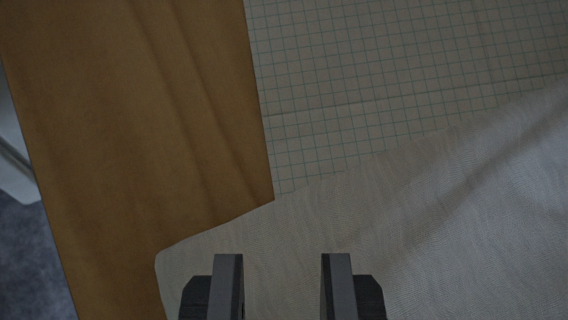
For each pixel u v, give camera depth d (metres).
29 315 1.099
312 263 0.244
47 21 0.286
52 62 0.282
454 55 0.283
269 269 0.242
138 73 0.281
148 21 0.286
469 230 0.250
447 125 0.275
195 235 0.248
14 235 1.132
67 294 1.108
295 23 0.286
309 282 0.242
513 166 0.254
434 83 0.280
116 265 0.261
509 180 0.254
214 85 0.280
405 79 0.280
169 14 0.287
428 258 0.247
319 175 0.270
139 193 0.268
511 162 0.254
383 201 0.249
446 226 0.250
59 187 0.269
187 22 0.286
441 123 0.275
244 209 0.267
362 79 0.280
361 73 0.280
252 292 0.240
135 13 0.287
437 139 0.255
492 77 0.280
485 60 0.282
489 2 0.289
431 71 0.281
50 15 0.287
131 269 0.261
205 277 0.177
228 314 0.160
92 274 0.260
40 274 1.116
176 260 0.246
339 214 0.247
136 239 0.264
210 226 0.265
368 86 0.279
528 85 0.280
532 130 0.253
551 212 0.251
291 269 0.243
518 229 0.250
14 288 1.110
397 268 0.246
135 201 0.267
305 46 0.283
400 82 0.280
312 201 0.247
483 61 0.282
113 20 0.287
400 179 0.250
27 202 1.085
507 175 0.254
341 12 0.287
